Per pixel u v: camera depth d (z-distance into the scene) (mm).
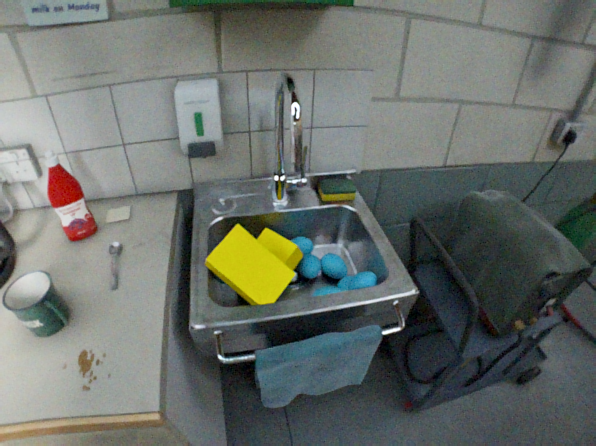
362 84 773
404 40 731
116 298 564
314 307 607
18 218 732
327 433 1153
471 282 964
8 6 497
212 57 669
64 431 388
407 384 1192
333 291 733
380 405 1245
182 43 634
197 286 635
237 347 629
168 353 528
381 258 724
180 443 490
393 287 652
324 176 908
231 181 856
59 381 424
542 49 800
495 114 920
